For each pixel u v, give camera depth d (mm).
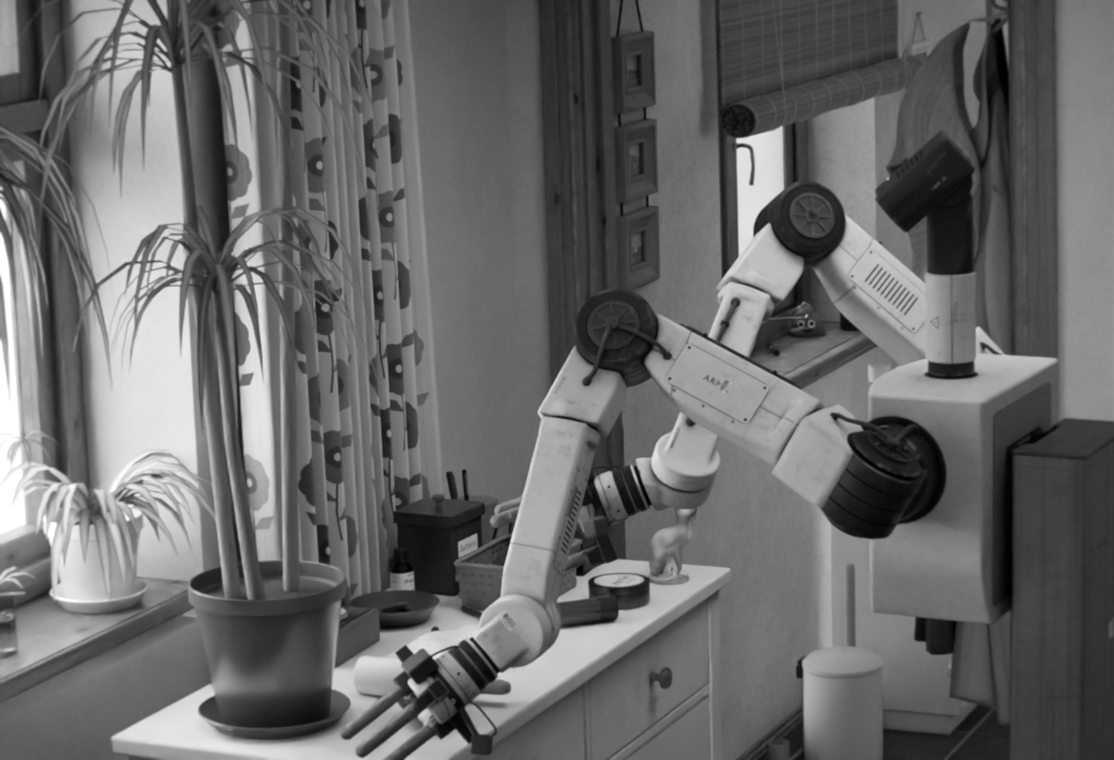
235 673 3821
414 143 4624
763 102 6071
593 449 3688
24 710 3873
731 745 6364
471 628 4301
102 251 4253
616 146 5593
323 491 4385
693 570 4624
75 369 4283
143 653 4144
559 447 3644
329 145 4372
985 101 5199
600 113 5143
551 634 3598
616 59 5559
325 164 4378
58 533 4019
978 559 3635
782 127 7043
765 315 3936
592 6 5101
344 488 4470
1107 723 3763
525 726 3981
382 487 4555
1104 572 3701
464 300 5041
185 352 4227
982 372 3779
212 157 4251
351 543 4485
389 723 3549
